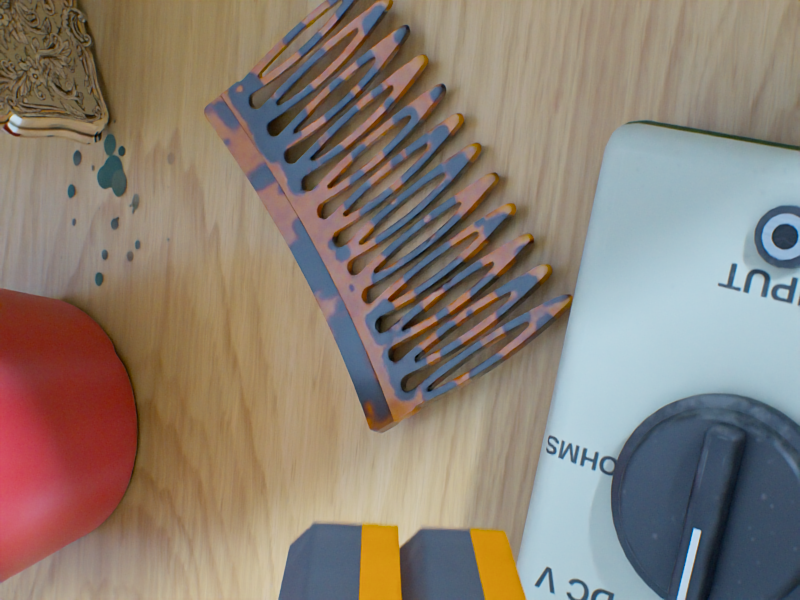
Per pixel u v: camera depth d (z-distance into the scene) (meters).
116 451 0.352
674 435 0.232
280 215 0.323
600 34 0.277
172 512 0.358
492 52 0.292
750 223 0.230
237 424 0.342
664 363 0.240
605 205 0.246
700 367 0.236
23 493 0.316
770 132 0.257
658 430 0.234
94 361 0.351
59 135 0.346
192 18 0.345
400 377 0.301
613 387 0.247
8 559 0.324
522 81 0.288
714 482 0.222
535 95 0.286
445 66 0.300
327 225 0.317
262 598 0.340
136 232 0.361
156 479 0.361
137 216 0.360
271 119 0.321
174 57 0.349
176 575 0.358
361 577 0.089
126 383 0.360
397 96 0.302
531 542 0.259
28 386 0.321
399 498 0.313
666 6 0.268
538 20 0.285
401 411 0.298
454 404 0.303
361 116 0.314
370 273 0.310
